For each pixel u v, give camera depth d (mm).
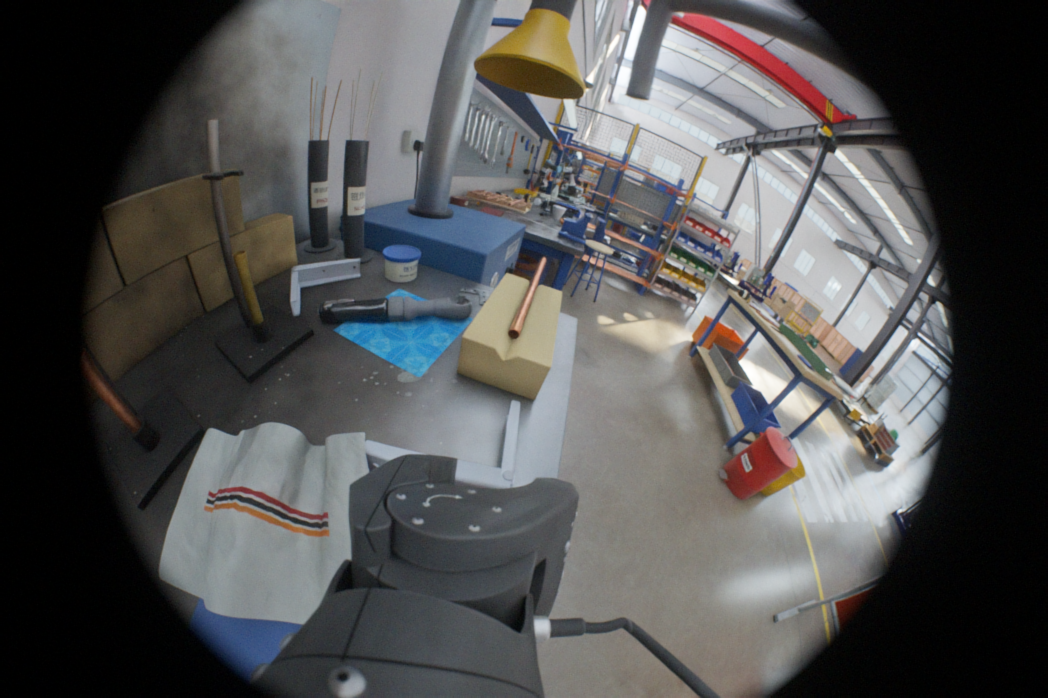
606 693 366
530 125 1828
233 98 193
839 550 709
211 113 172
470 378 352
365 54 397
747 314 1618
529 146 1981
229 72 152
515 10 780
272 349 266
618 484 1104
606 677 418
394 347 355
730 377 1749
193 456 135
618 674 424
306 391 255
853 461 1614
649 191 3196
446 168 647
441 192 688
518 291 447
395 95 593
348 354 320
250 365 235
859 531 795
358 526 51
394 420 269
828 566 636
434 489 89
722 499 1099
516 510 82
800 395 2582
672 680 373
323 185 446
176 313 210
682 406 1694
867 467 1565
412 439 258
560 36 296
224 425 178
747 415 1426
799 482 1257
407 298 387
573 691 378
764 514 1020
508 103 1236
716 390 1997
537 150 2355
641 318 2724
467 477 204
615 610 634
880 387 3912
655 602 657
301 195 483
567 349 464
